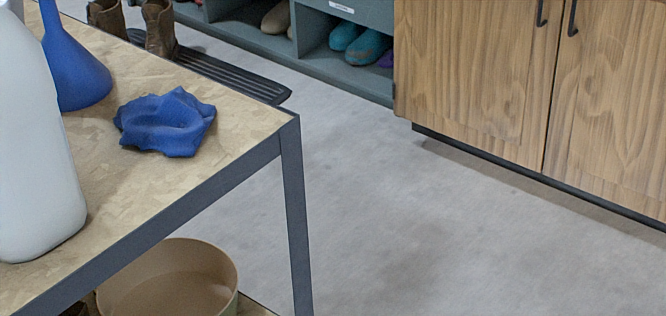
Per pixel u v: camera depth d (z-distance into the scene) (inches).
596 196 91.98
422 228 90.97
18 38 33.48
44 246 37.45
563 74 82.85
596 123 83.06
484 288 84.12
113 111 46.12
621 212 91.00
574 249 87.72
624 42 77.29
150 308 56.83
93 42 51.76
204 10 120.90
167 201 40.24
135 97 47.06
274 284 85.69
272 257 88.62
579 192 93.11
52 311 36.85
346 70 110.96
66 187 37.30
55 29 45.45
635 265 85.73
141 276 58.53
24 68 33.40
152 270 58.80
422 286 84.63
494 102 89.47
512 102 88.03
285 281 85.94
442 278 85.35
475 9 85.43
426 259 87.44
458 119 93.67
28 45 33.72
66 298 37.18
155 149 42.96
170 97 43.68
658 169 81.35
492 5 83.97
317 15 113.26
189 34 124.40
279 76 114.88
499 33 85.00
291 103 109.90
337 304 83.30
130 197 40.59
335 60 112.93
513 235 89.60
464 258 87.34
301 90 112.08
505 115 89.39
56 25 45.38
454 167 98.54
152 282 58.63
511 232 89.96
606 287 83.66
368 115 107.13
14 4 48.22
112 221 39.35
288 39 117.58
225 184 42.48
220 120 45.07
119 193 40.85
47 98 34.92
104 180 41.65
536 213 92.03
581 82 81.91
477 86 89.85
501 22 84.25
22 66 33.35
